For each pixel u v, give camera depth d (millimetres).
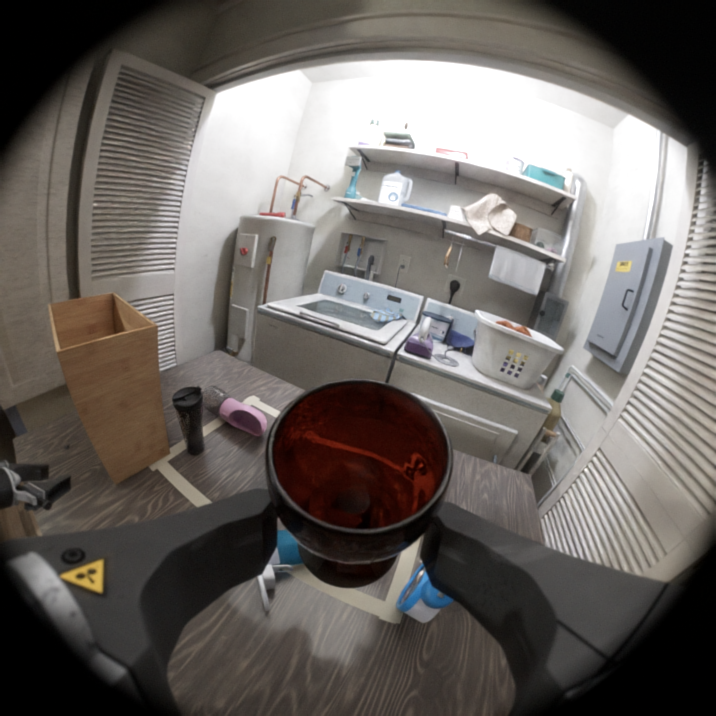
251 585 288
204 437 555
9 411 494
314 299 1459
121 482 357
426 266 1595
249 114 1124
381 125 1359
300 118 1507
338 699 153
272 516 79
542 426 949
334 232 1747
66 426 395
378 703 150
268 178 1574
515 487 592
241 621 230
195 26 491
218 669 156
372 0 373
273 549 79
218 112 946
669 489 276
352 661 207
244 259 1367
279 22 489
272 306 1179
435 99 1161
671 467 300
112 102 424
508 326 984
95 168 514
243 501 74
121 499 327
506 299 1458
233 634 209
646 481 354
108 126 472
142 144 659
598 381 902
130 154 616
